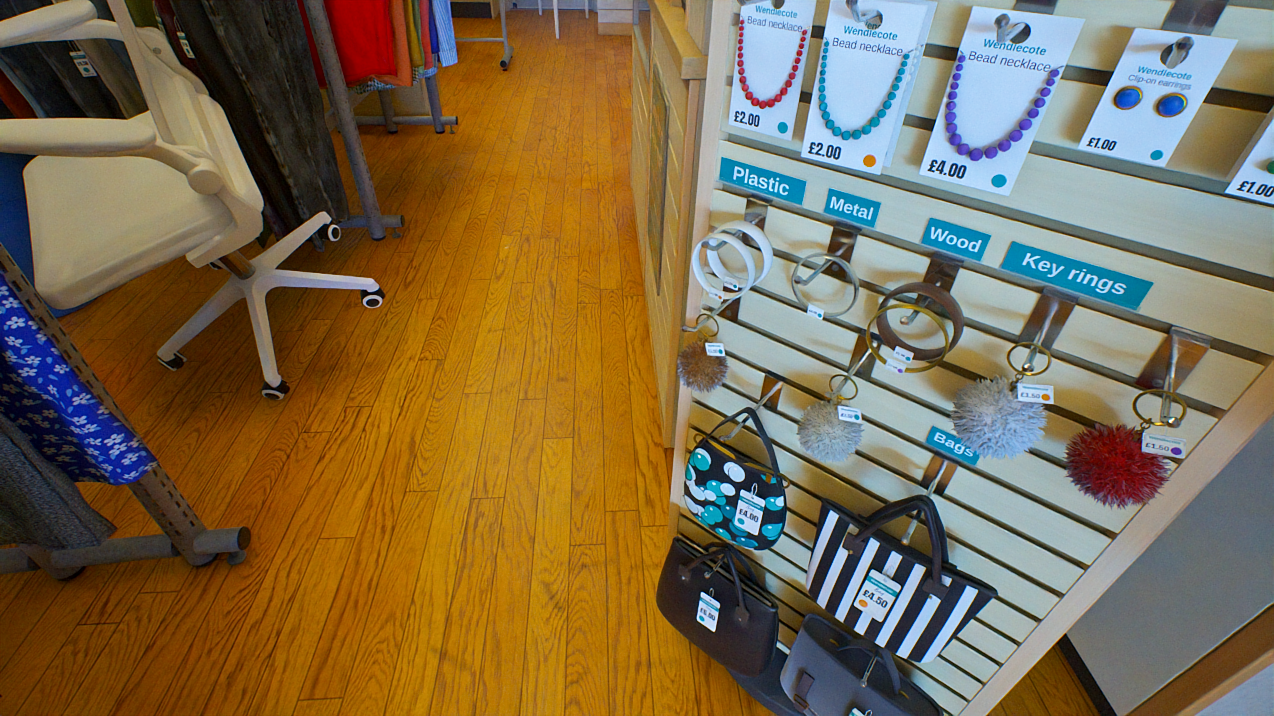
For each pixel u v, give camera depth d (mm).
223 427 1513
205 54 1473
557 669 1072
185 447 1459
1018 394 508
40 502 636
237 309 1914
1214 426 478
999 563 680
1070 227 484
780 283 676
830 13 461
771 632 897
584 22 5698
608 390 1654
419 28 2286
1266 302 423
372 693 1034
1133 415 513
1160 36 377
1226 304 438
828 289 641
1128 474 465
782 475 742
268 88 1641
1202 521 807
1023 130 441
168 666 1062
